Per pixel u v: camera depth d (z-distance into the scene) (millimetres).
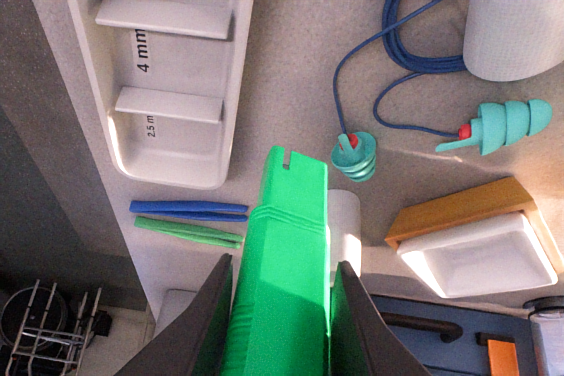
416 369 71
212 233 427
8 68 1259
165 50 237
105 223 2127
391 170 300
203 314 89
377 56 220
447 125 254
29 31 1122
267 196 136
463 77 223
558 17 144
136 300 3299
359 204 335
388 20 194
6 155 1704
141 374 75
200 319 87
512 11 146
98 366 3402
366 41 202
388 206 341
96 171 1697
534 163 270
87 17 205
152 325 3520
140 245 504
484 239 320
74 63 262
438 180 301
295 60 231
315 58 228
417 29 204
